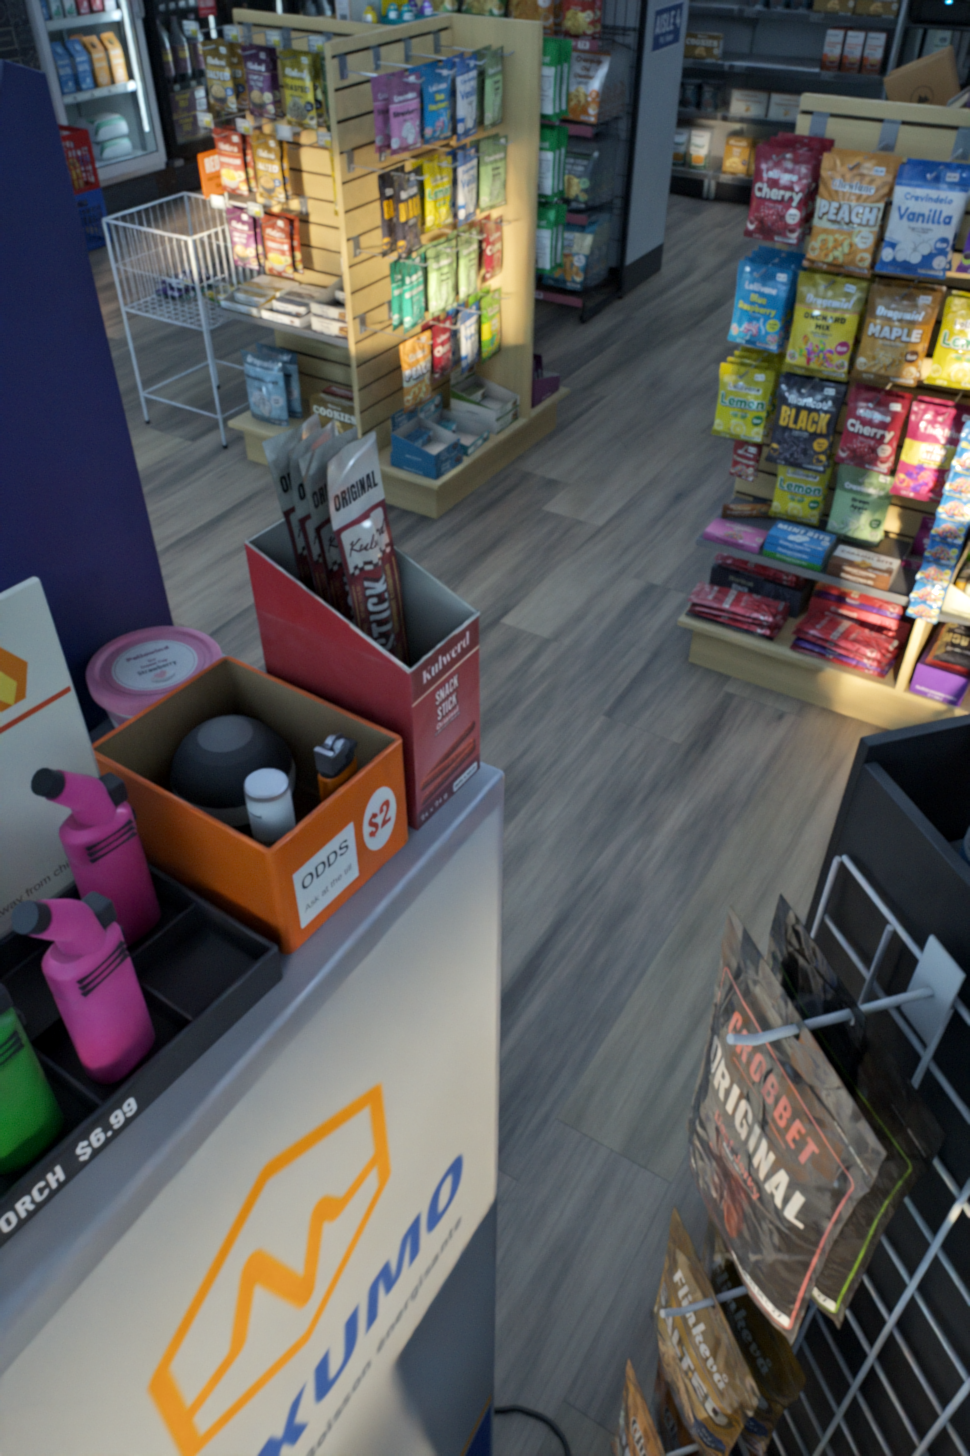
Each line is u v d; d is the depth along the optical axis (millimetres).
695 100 6418
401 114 2932
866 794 571
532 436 4092
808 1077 511
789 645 2871
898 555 2762
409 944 601
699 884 2434
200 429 4225
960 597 2534
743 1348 735
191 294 3757
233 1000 493
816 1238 530
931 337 2516
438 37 3268
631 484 3878
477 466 3811
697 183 6622
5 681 458
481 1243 972
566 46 3322
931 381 2370
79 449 587
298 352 3985
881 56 5798
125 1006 459
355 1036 581
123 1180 447
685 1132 1980
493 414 3791
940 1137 467
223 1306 556
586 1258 1810
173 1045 468
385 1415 892
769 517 2910
